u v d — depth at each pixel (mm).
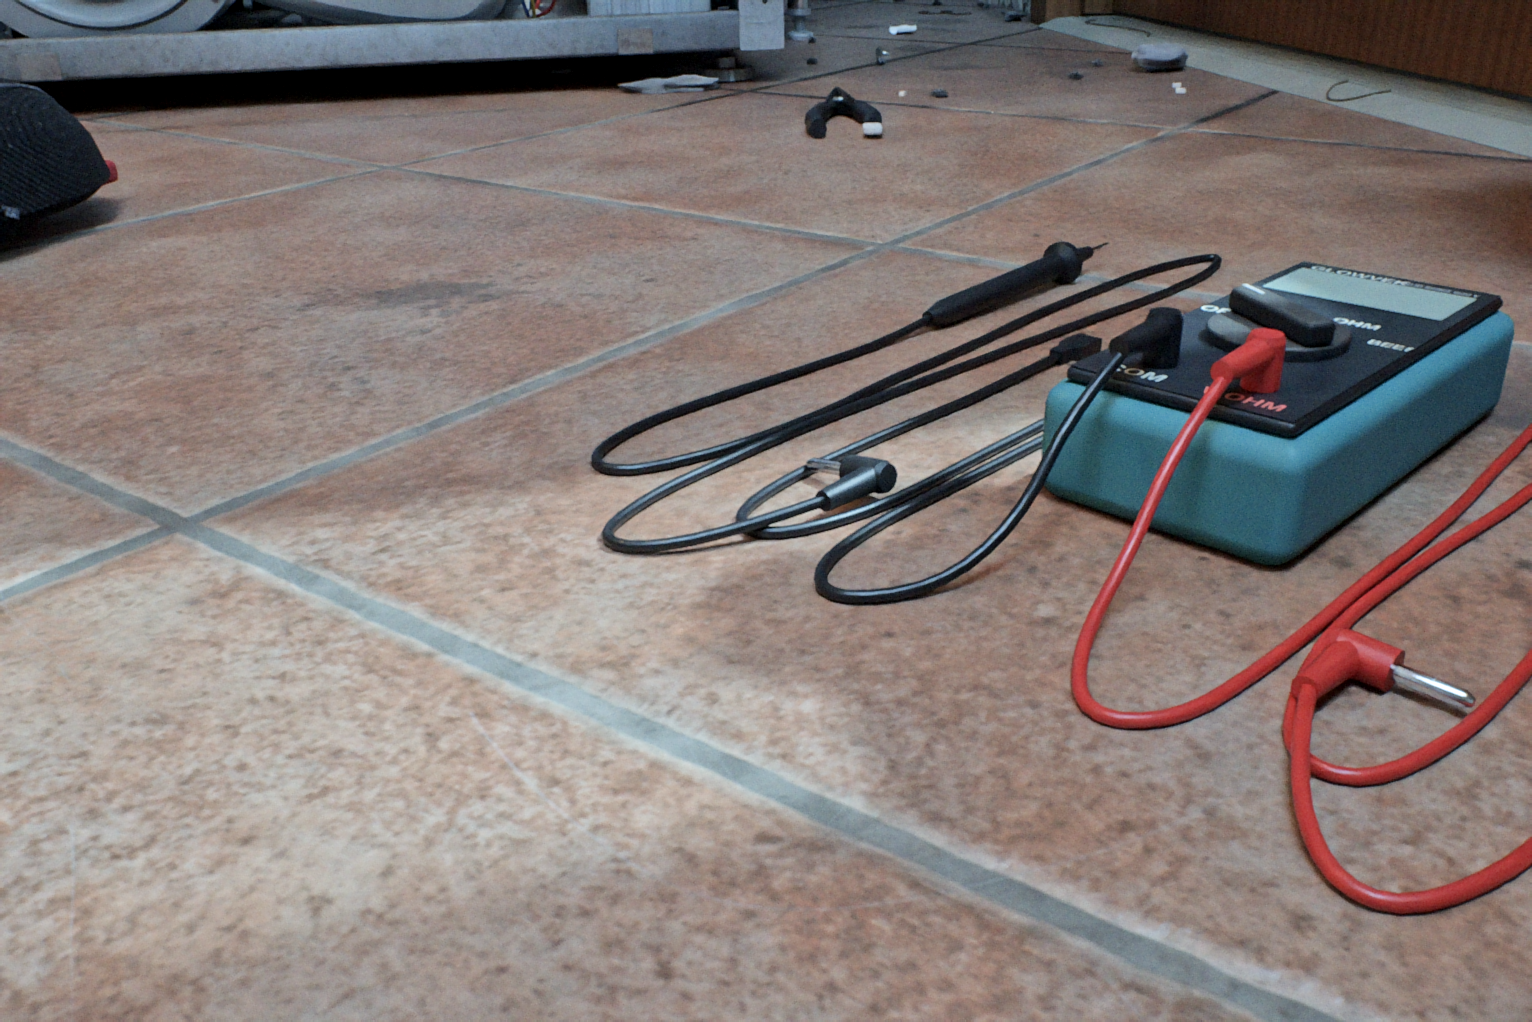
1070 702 281
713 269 595
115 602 329
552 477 392
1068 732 271
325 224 689
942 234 643
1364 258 588
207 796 258
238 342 514
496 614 320
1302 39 1126
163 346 512
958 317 512
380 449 414
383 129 950
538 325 526
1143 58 1114
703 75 1125
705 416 434
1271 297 371
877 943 219
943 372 458
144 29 1030
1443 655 294
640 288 570
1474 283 550
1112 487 352
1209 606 316
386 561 346
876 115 885
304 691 291
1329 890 228
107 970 217
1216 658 295
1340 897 227
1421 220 648
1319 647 292
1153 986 209
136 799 258
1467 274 562
